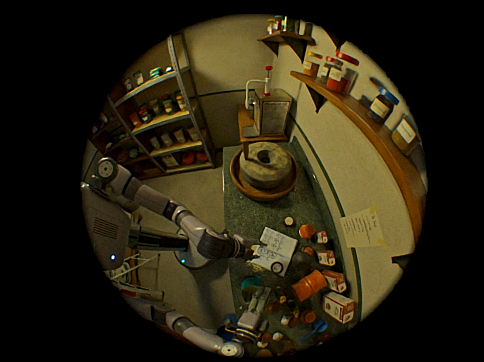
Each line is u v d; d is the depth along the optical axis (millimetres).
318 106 494
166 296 879
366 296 226
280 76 821
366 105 243
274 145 670
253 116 1073
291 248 518
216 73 907
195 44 557
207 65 803
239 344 120
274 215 616
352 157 374
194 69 803
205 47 619
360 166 341
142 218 1361
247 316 206
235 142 1879
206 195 1588
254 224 591
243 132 974
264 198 605
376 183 278
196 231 286
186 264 935
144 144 1164
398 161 119
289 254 503
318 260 483
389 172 223
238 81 1035
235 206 637
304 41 334
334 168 493
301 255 451
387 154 136
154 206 366
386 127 186
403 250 145
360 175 347
